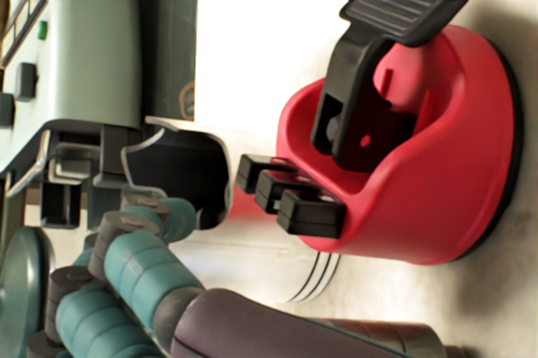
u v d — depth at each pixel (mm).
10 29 688
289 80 431
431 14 277
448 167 278
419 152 273
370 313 354
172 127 366
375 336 282
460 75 285
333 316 378
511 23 298
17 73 606
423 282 327
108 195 1315
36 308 791
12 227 1675
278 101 439
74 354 230
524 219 285
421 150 273
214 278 362
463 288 307
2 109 654
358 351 186
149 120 374
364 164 299
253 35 470
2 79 991
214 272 360
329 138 304
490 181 284
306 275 375
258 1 469
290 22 435
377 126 296
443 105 291
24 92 600
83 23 589
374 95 292
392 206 277
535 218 281
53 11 590
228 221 354
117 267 221
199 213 402
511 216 290
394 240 289
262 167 312
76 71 576
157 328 201
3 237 1677
